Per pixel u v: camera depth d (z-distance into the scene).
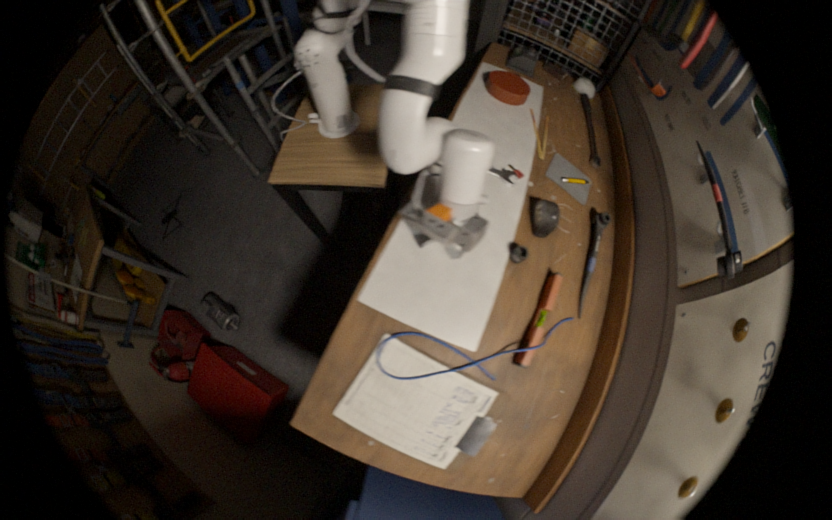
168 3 2.018
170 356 1.034
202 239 1.521
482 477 0.365
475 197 0.363
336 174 0.604
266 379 1.127
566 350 0.457
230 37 1.011
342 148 0.632
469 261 0.526
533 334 0.442
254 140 1.814
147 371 0.783
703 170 0.206
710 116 0.146
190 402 0.874
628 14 0.397
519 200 0.576
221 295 1.392
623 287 0.441
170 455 0.424
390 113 0.288
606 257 0.528
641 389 0.258
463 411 0.420
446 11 0.201
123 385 0.519
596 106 0.749
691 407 0.106
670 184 0.328
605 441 0.262
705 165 0.180
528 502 0.297
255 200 1.616
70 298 0.451
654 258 0.369
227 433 0.859
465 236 0.402
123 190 1.747
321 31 0.365
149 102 1.202
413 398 0.432
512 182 0.575
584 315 0.482
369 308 0.496
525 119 0.676
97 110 0.999
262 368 1.241
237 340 1.302
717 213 0.166
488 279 0.513
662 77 0.305
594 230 0.553
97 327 0.588
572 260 0.526
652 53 0.319
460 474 0.371
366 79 2.044
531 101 0.712
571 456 0.307
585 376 0.432
